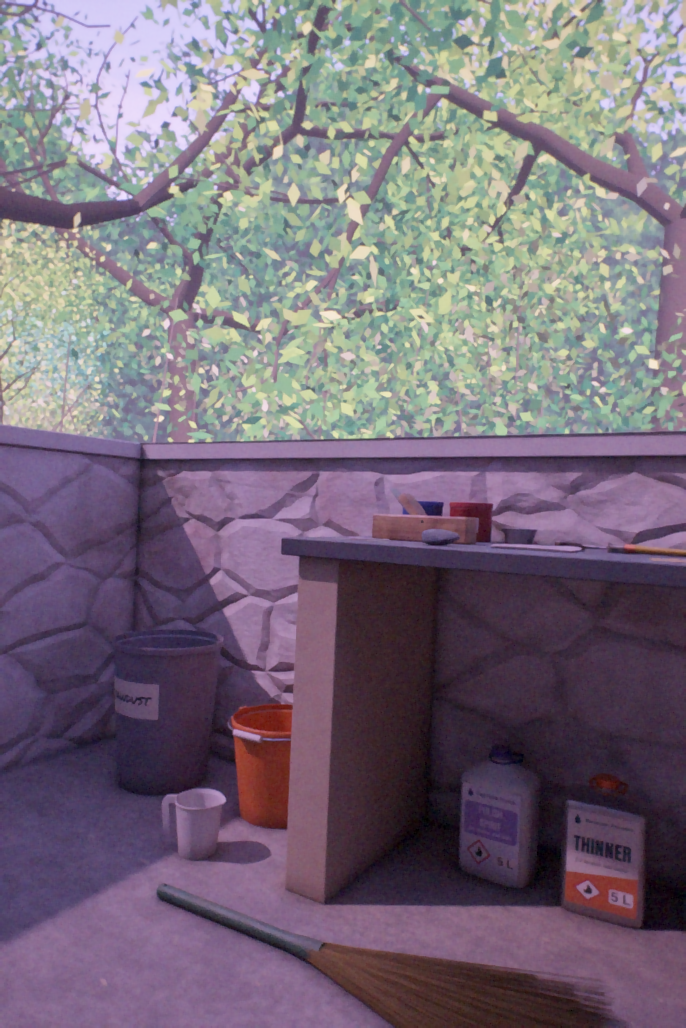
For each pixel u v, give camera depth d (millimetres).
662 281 4469
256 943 1381
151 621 2584
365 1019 1187
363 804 1658
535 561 1271
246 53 4395
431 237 5462
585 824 1527
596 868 1516
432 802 1974
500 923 1485
